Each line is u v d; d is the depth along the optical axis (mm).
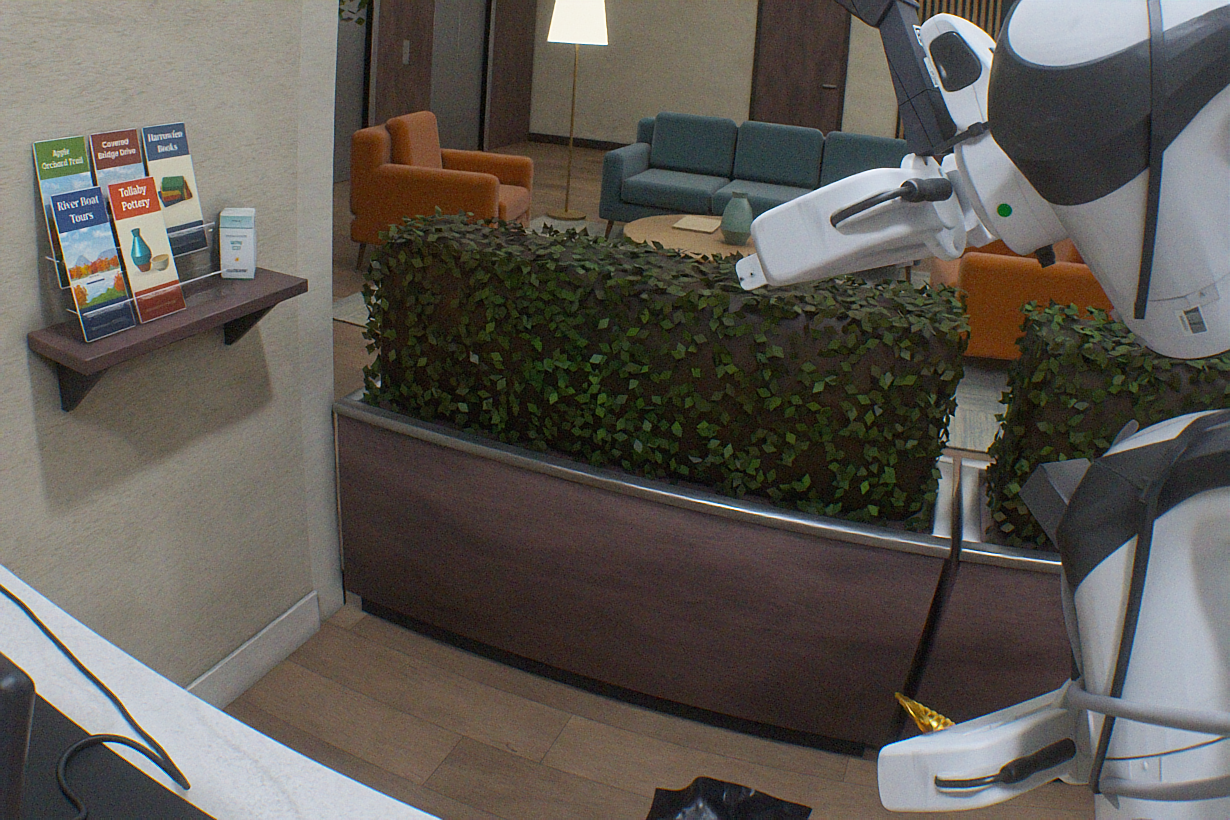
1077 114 254
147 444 1432
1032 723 319
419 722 1686
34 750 424
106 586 1337
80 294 1168
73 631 682
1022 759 291
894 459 1517
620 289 1709
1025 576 1388
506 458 1775
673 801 1481
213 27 1480
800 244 412
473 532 1847
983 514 1594
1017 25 286
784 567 1576
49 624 682
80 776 415
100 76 1260
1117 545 228
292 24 1679
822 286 1740
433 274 1857
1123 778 188
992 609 1420
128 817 393
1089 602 237
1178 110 235
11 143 1117
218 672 1612
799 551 1560
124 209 1275
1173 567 206
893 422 1519
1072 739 325
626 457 1743
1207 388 1270
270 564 1789
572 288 1735
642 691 1744
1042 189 291
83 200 1204
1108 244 284
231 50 1532
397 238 1897
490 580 1852
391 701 1744
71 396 1226
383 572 1975
